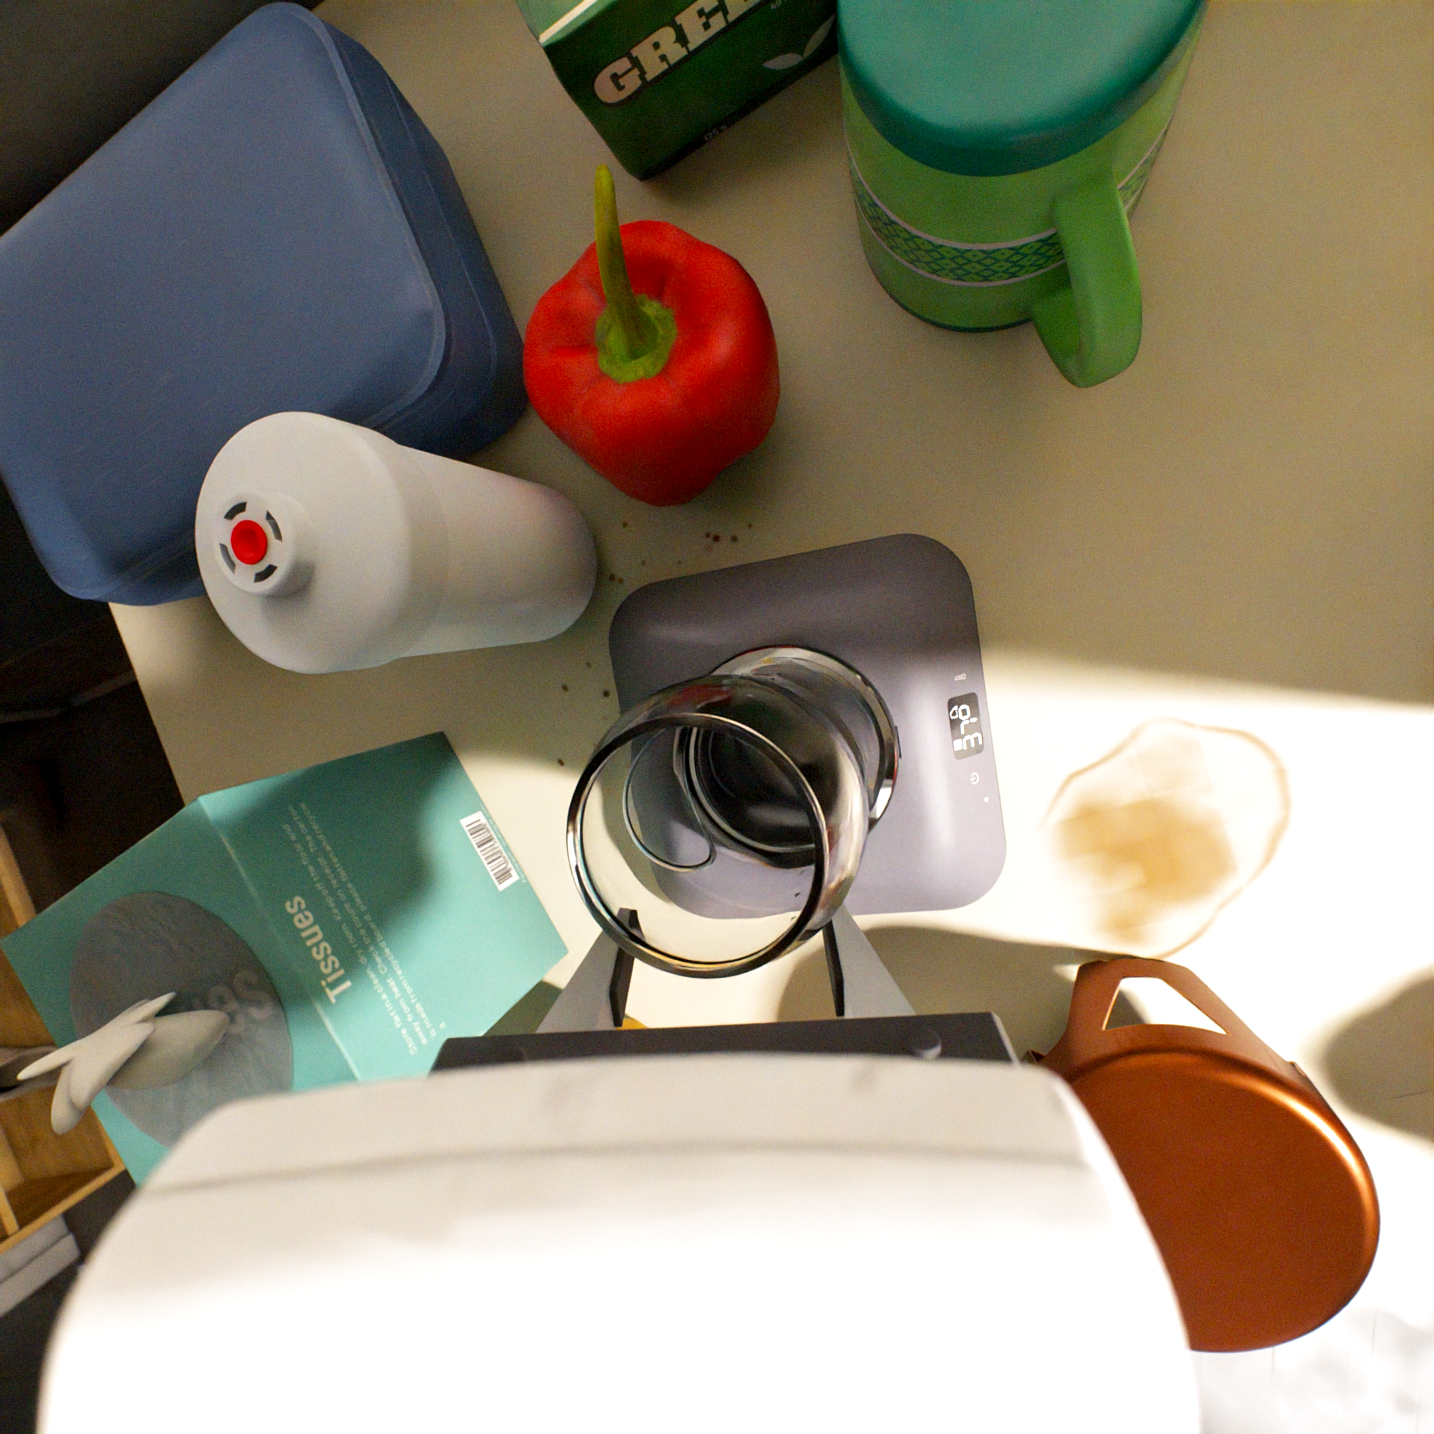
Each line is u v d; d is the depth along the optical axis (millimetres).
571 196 308
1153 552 272
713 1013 344
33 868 1525
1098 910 294
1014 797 296
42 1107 1554
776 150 285
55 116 349
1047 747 291
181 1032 235
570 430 253
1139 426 267
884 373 287
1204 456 264
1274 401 256
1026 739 292
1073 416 272
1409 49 234
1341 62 239
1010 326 270
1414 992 270
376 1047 251
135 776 1416
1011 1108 50
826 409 294
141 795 1419
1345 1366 403
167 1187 50
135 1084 227
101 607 1004
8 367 302
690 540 315
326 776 288
